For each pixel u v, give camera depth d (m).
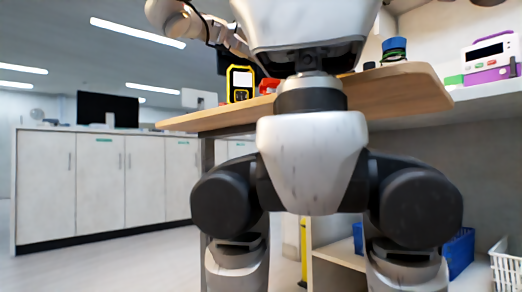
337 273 1.258
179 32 0.518
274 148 0.293
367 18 0.278
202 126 0.844
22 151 2.106
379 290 0.320
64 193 2.264
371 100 0.525
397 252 0.323
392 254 0.334
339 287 1.264
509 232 1.012
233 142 3.375
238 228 0.326
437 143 1.205
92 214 2.385
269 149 0.296
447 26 1.176
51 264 1.897
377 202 0.303
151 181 2.720
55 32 3.683
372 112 0.658
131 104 3.088
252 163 0.334
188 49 4.320
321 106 0.298
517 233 0.994
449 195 0.267
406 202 0.278
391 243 0.341
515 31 1.002
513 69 0.802
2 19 3.333
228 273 0.357
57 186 2.236
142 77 5.659
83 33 3.727
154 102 7.964
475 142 1.095
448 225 0.272
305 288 1.385
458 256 0.872
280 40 0.294
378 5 0.291
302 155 0.284
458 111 0.837
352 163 0.278
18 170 2.086
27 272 1.762
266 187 0.305
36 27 3.541
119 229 2.553
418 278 0.308
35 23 3.442
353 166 0.278
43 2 3.005
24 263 1.927
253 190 0.329
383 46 0.621
